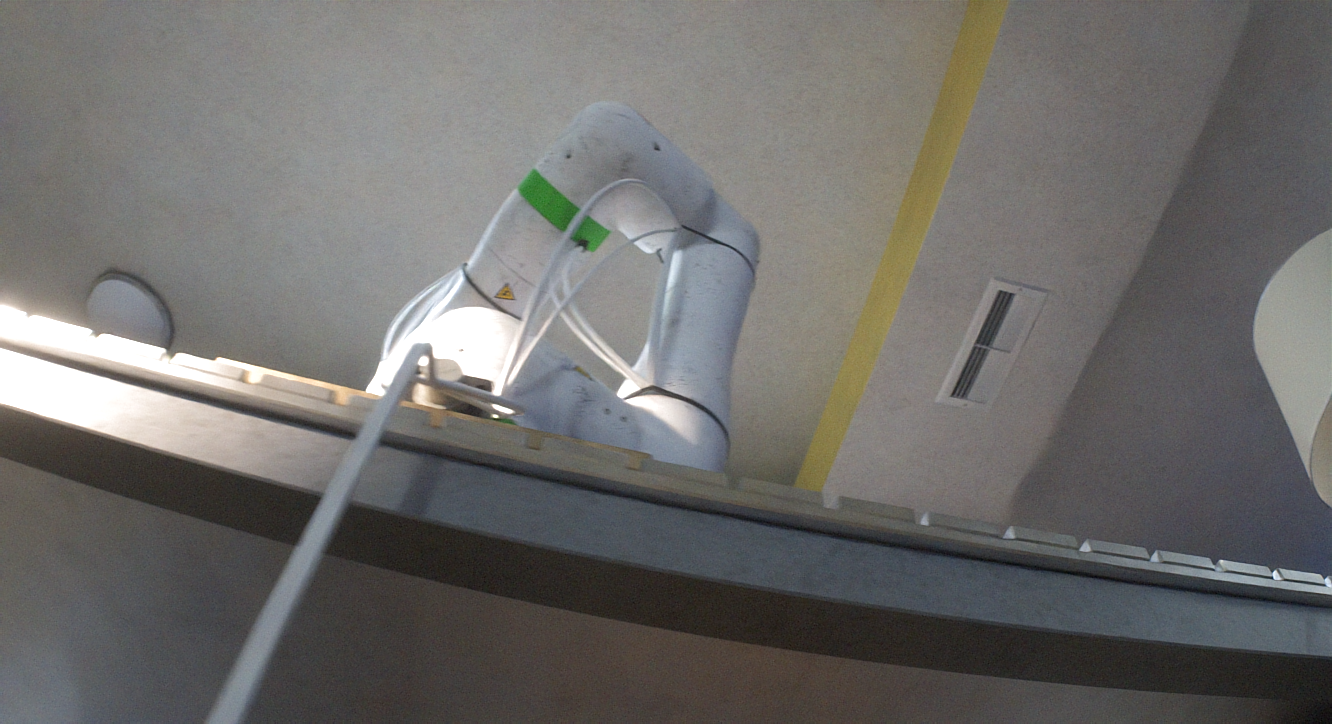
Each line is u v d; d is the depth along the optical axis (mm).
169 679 616
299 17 1728
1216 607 437
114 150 1946
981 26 1499
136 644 592
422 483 414
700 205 965
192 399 426
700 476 445
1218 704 517
